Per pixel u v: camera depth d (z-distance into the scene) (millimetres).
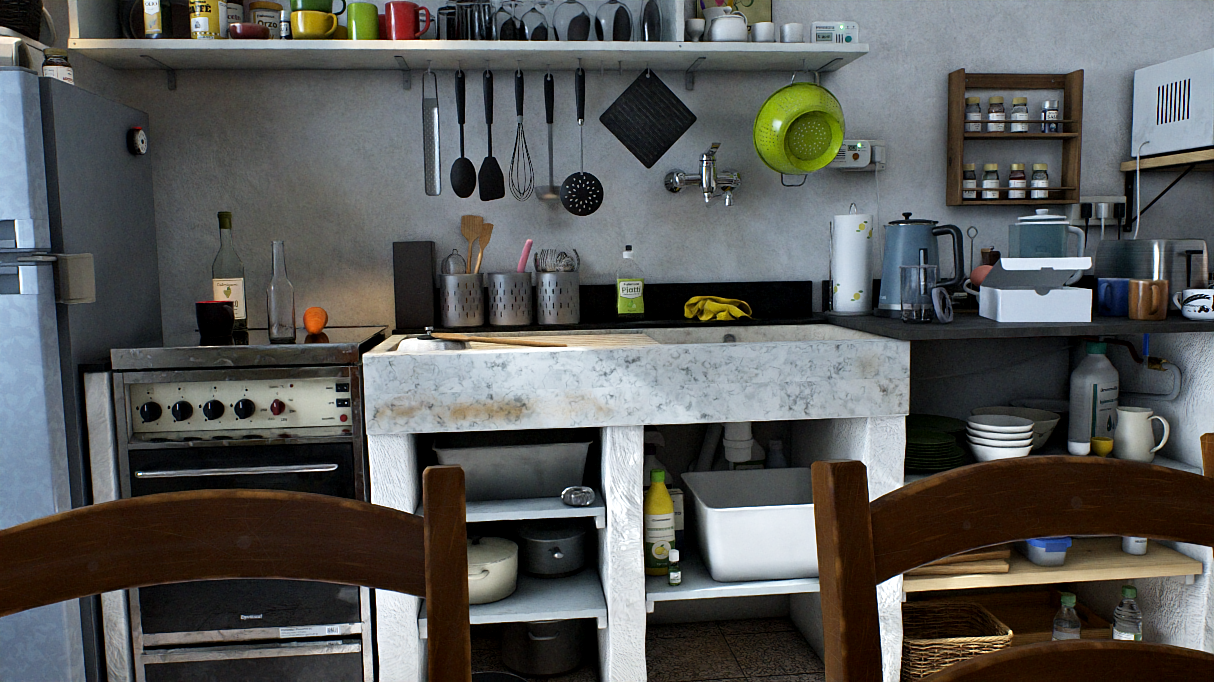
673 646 2411
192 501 717
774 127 2255
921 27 2464
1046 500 786
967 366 2578
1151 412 2132
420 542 726
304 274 2364
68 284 1731
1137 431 2132
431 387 1847
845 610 706
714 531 1990
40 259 1688
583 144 2403
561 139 2396
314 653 1893
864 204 2499
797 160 2272
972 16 2475
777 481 2321
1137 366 2317
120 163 2037
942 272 2542
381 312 2393
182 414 1847
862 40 2452
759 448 2416
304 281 2366
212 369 1841
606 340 2146
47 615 1743
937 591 2638
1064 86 2513
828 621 727
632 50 2155
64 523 695
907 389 1952
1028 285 2271
